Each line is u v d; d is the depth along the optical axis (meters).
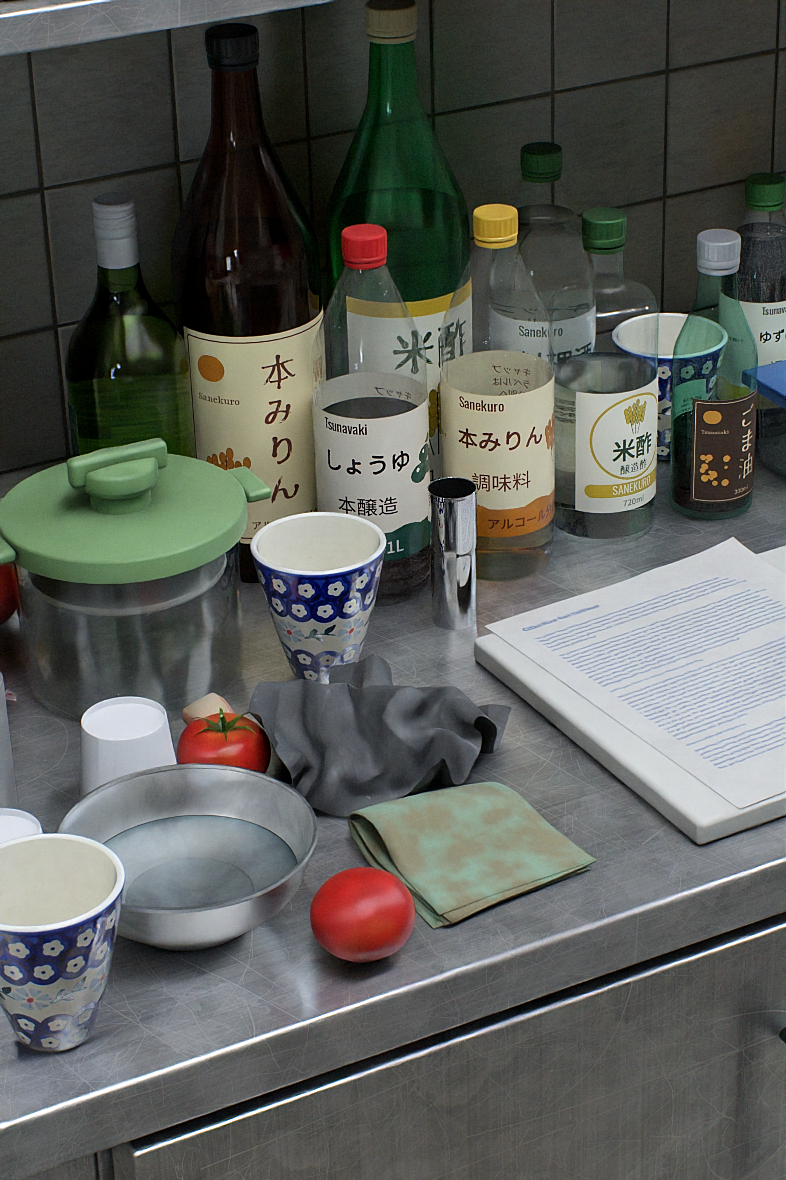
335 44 1.832
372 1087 1.436
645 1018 1.517
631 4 1.934
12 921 1.390
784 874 1.524
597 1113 1.532
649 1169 1.575
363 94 1.859
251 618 1.805
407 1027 1.431
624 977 1.501
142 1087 1.358
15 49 1.454
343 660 1.703
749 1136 1.607
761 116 2.035
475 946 1.452
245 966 1.442
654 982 1.508
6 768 1.524
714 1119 1.584
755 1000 1.556
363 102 1.862
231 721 1.595
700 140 2.016
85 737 1.541
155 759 1.542
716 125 2.018
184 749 1.580
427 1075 1.452
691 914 1.500
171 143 1.804
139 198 1.810
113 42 1.752
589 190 1.987
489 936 1.460
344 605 1.669
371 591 1.682
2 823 1.460
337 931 1.412
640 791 1.579
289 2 1.522
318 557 1.733
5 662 1.759
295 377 1.782
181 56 1.780
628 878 1.507
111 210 1.705
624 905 1.483
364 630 1.701
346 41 1.835
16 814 1.465
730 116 2.020
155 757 1.542
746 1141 1.607
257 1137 1.411
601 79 1.950
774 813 1.552
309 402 1.801
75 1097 1.345
